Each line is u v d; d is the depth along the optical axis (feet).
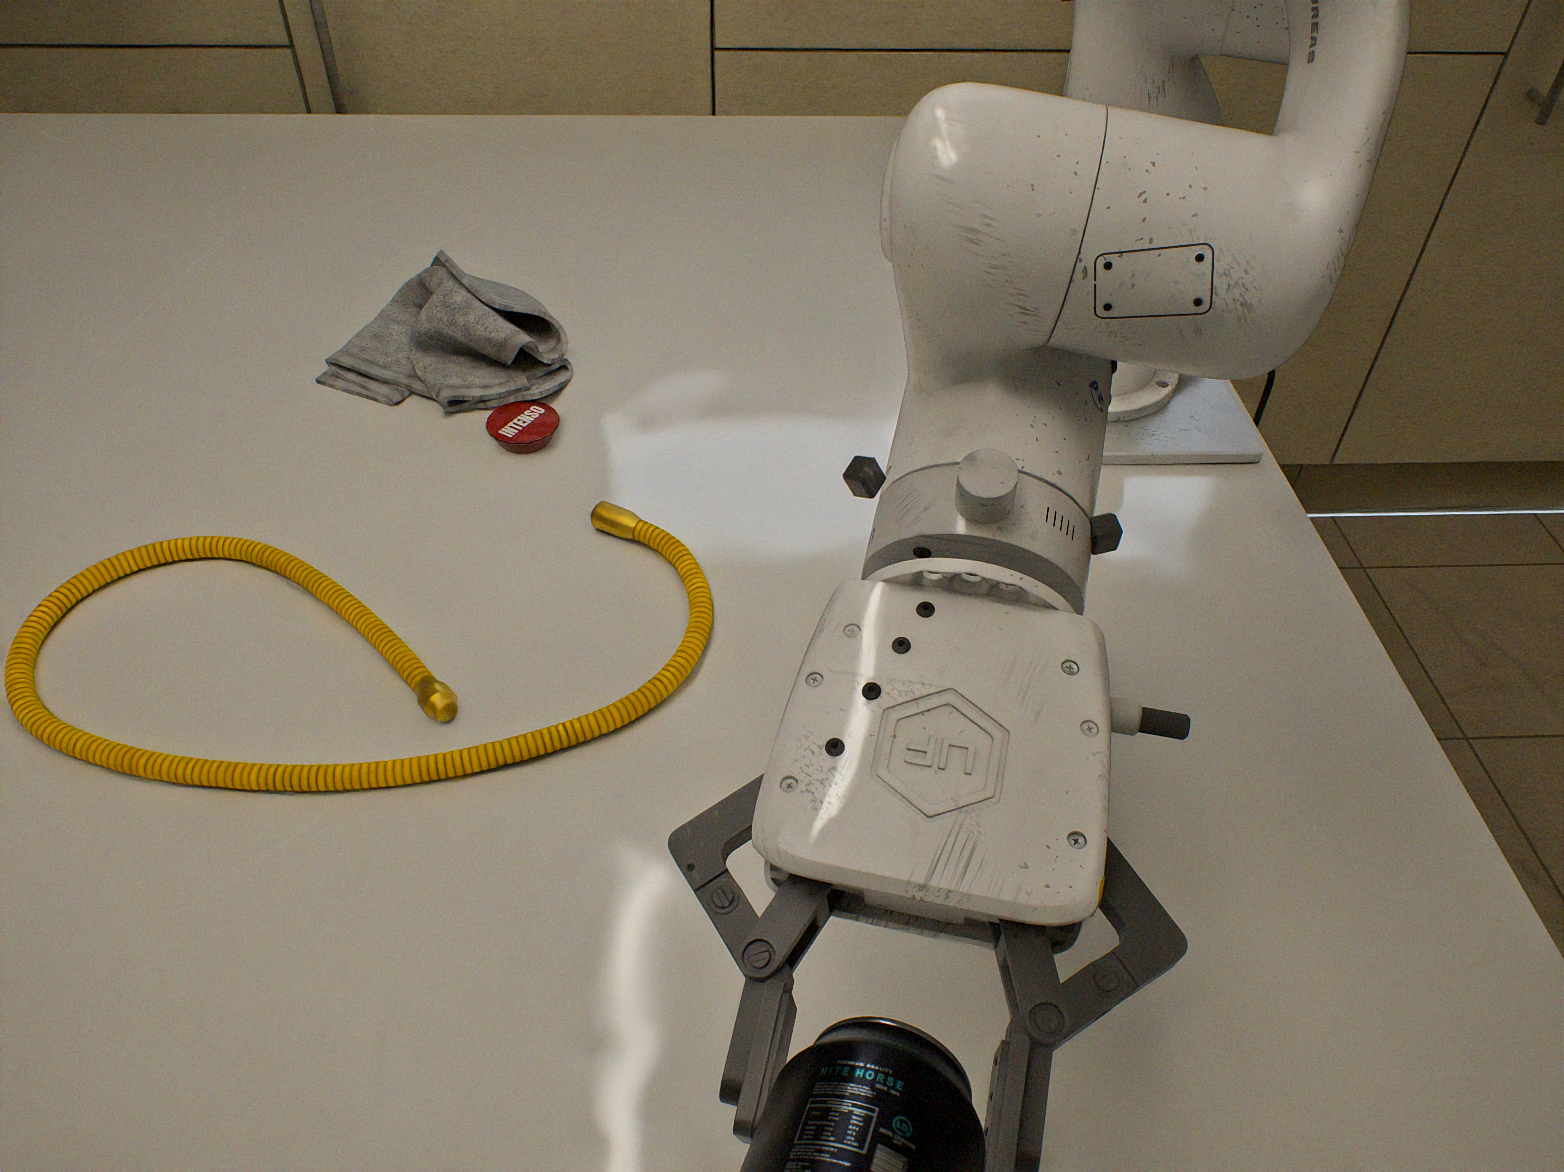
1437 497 6.073
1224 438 2.528
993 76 4.270
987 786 1.104
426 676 1.963
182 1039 1.557
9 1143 1.456
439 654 2.067
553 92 4.228
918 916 1.202
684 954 1.662
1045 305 1.178
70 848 1.764
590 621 2.134
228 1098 1.502
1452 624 5.553
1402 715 2.015
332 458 2.462
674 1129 1.487
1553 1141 1.501
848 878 1.080
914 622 1.201
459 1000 1.605
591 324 2.868
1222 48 2.092
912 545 1.250
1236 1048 1.581
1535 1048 1.590
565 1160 1.457
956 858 1.073
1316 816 1.859
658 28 4.097
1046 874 1.061
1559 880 4.543
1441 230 4.788
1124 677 2.064
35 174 3.387
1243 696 2.039
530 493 2.394
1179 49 2.112
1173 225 1.115
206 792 1.843
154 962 1.635
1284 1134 1.500
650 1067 1.544
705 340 2.827
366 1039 1.562
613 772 1.890
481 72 4.168
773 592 2.200
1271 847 1.815
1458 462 5.918
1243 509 2.409
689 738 1.943
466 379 2.596
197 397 2.610
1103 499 2.422
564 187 3.404
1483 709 5.171
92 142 3.551
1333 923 1.721
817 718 1.158
